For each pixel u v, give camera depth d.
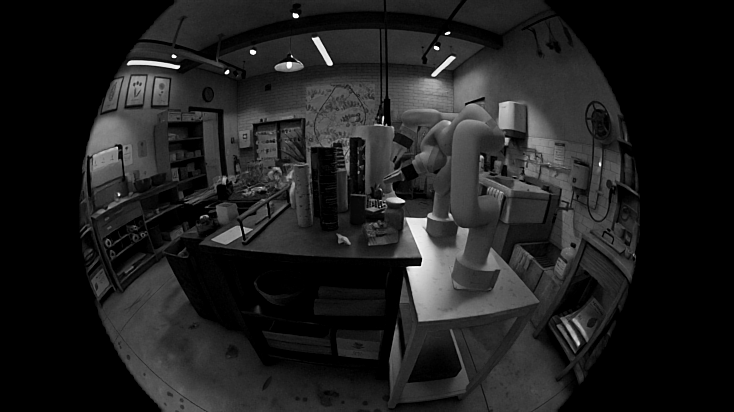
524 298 0.467
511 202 1.433
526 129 1.786
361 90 1.671
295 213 0.932
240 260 0.672
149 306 1.070
